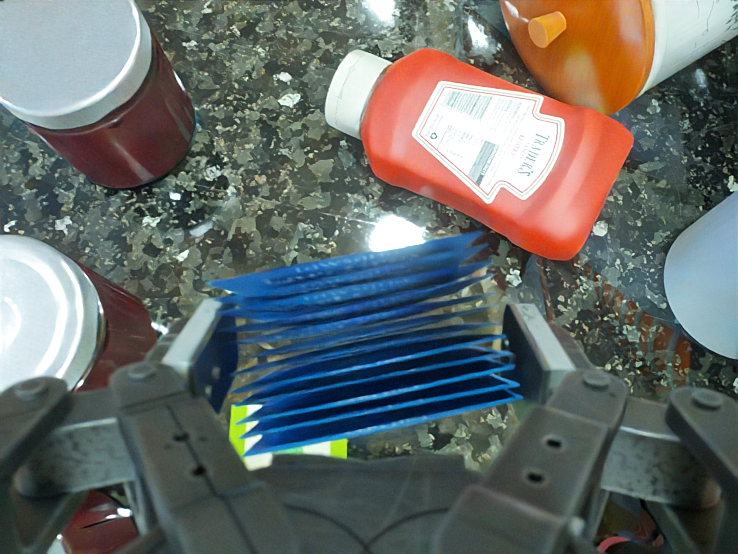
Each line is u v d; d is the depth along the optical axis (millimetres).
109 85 289
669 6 282
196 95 393
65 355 252
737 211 274
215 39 404
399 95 329
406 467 92
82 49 296
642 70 297
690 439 101
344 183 371
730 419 102
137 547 76
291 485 87
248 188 373
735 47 389
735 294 280
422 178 329
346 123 348
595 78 330
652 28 282
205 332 134
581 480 80
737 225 271
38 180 379
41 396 106
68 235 368
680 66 322
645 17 278
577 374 116
